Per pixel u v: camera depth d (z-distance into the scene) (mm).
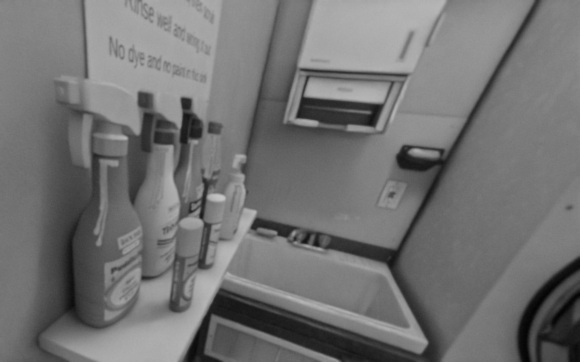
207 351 1178
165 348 339
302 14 1135
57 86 230
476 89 1049
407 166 1180
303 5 1125
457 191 1022
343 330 957
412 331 915
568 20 811
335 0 905
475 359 833
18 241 278
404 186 1206
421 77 1083
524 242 708
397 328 915
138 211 416
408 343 898
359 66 937
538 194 714
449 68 1052
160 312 393
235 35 741
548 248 695
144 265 448
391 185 1220
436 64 1059
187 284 377
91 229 305
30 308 316
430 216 1143
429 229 1122
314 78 1004
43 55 255
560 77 769
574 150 667
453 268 923
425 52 1058
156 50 411
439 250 1020
